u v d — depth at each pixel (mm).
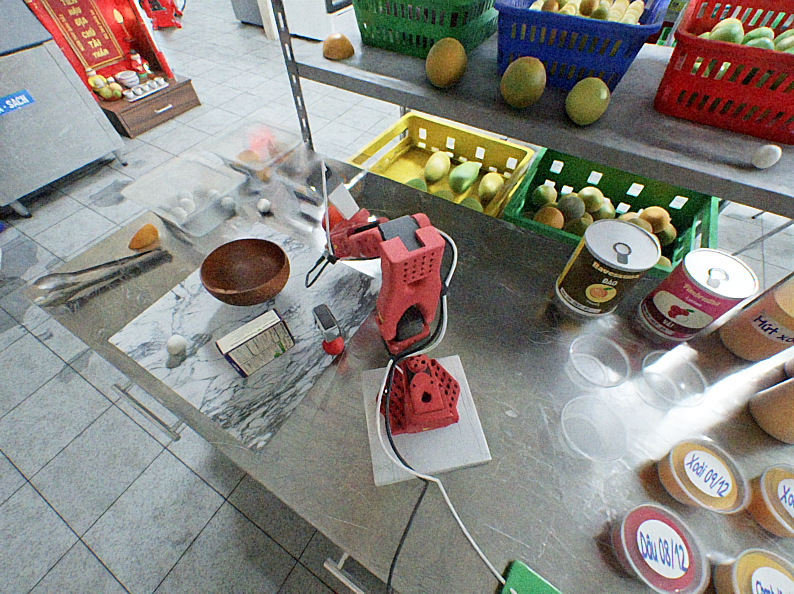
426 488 382
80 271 589
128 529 1043
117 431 1214
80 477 1128
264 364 495
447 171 1124
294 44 3416
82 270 589
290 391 476
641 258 471
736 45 470
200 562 997
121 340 523
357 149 2291
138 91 2286
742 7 647
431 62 592
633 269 458
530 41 603
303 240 654
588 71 595
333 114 2573
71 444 1188
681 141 529
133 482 1119
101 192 2015
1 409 1260
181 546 1019
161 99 2405
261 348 467
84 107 1849
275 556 1005
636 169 523
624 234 500
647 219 883
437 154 1120
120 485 1114
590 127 554
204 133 2410
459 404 449
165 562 996
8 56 1553
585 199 926
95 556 1005
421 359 405
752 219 1882
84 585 966
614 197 995
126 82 2358
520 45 614
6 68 1563
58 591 959
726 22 612
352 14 3347
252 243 566
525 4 722
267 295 519
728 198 488
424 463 407
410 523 374
